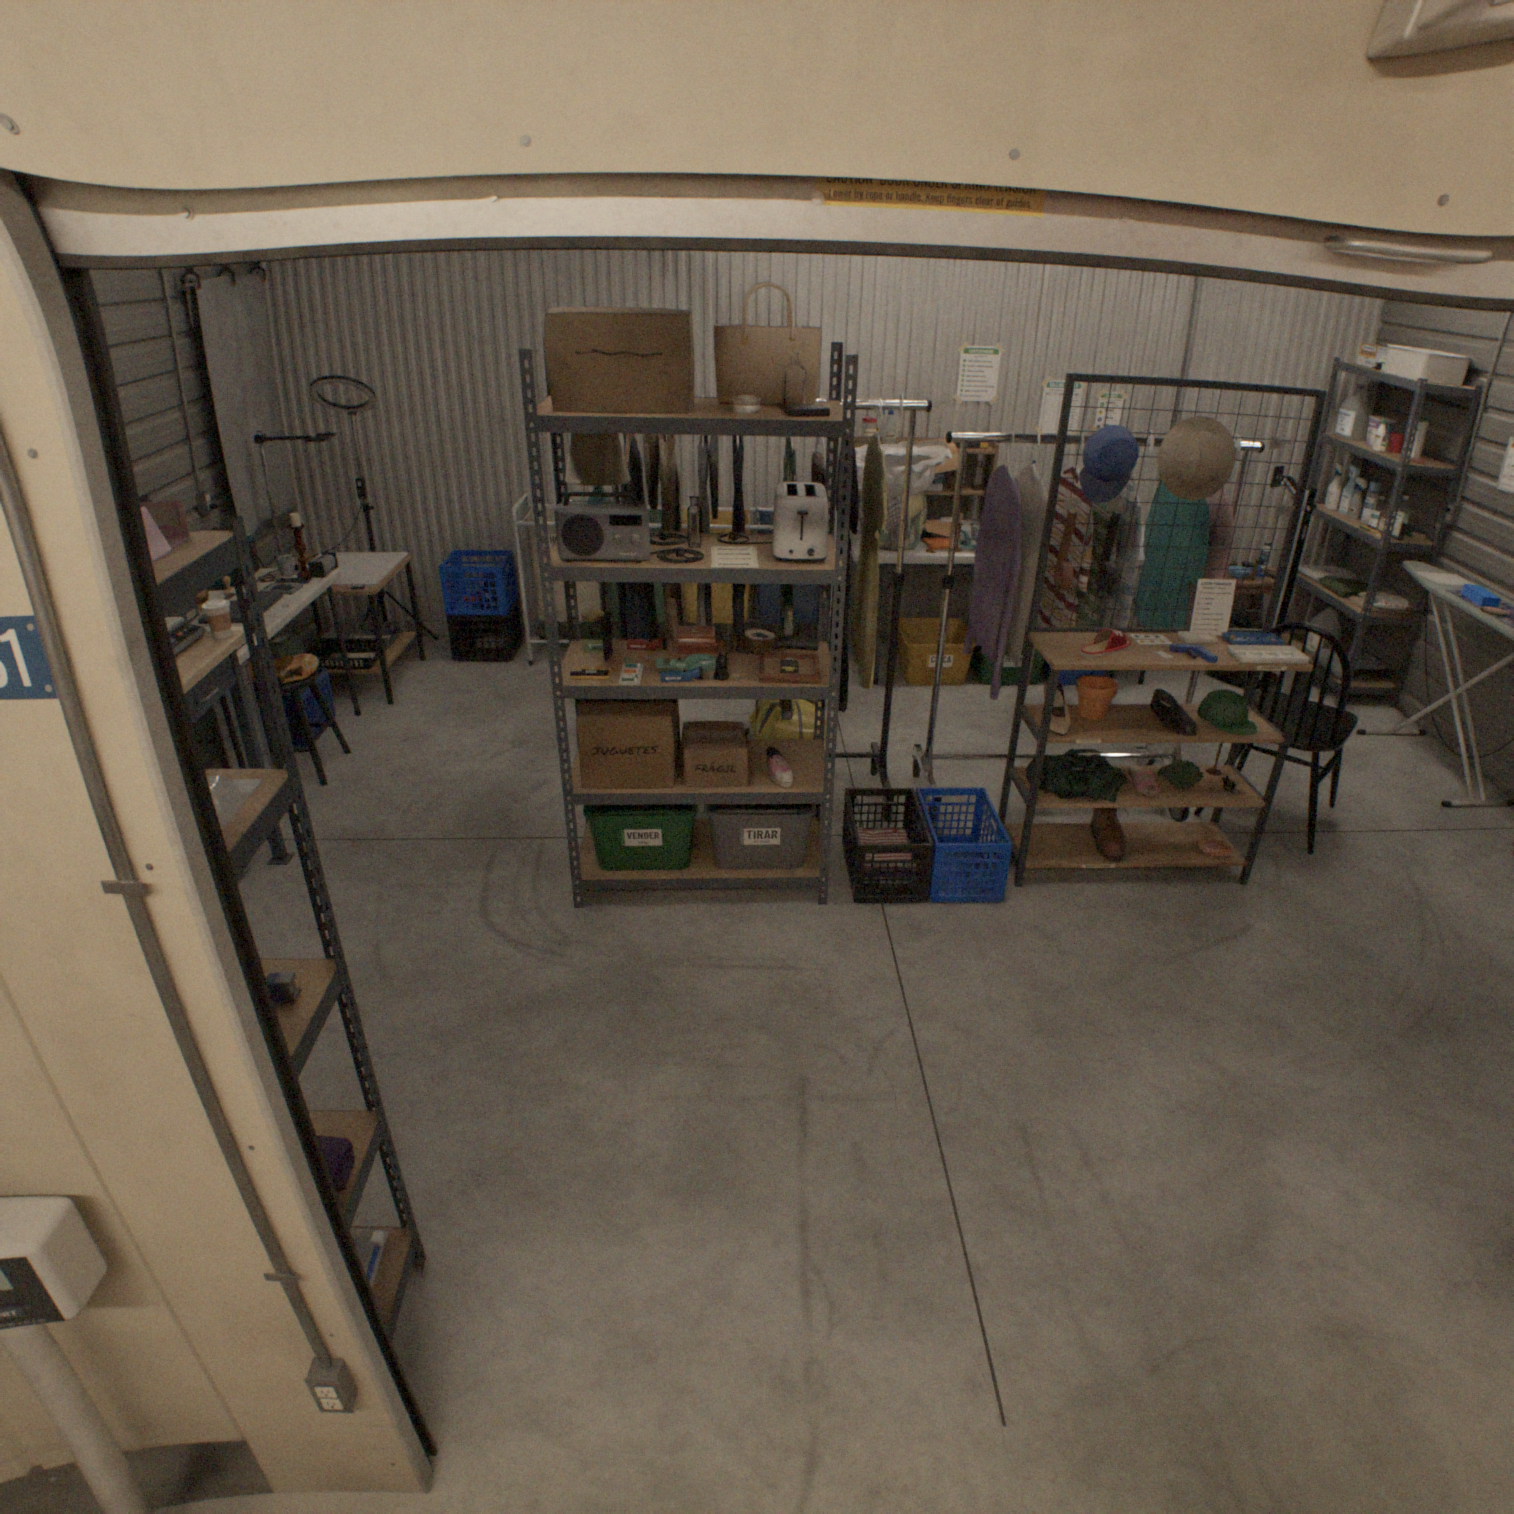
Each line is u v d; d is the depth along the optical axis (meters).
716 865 3.467
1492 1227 2.311
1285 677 5.568
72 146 0.718
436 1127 2.573
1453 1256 2.241
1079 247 0.843
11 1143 1.241
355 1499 1.730
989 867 3.452
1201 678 5.514
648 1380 1.995
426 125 0.726
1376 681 5.247
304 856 1.681
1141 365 5.263
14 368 0.786
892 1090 2.732
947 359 5.192
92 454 0.846
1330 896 3.630
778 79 0.728
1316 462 5.344
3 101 0.709
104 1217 1.323
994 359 5.203
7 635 0.898
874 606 3.554
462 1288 2.164
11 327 0.772
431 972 3.122
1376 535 4.887
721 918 3.410
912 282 5.010
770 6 0.701
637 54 0.712
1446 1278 2.188
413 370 5.061
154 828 1.016
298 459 5.238
